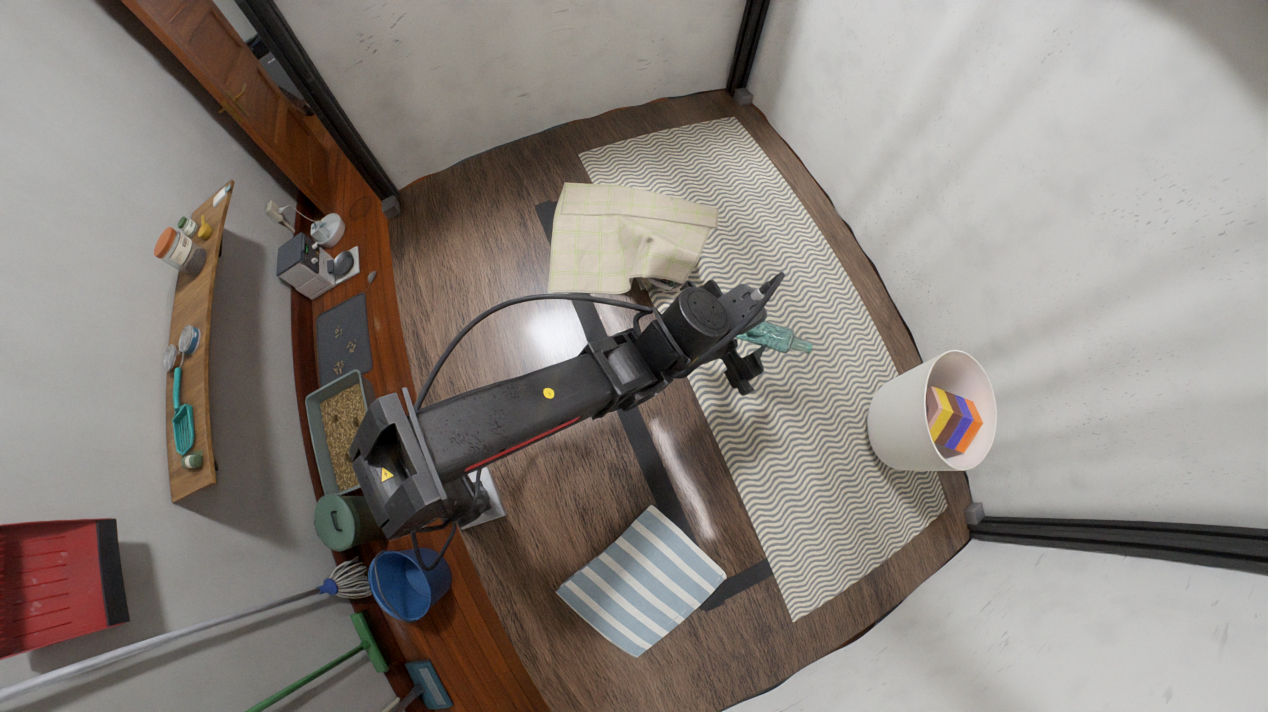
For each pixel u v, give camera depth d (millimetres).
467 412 283
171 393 626
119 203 491
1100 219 248
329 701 701
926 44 383
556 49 670
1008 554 466
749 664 555
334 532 1063
